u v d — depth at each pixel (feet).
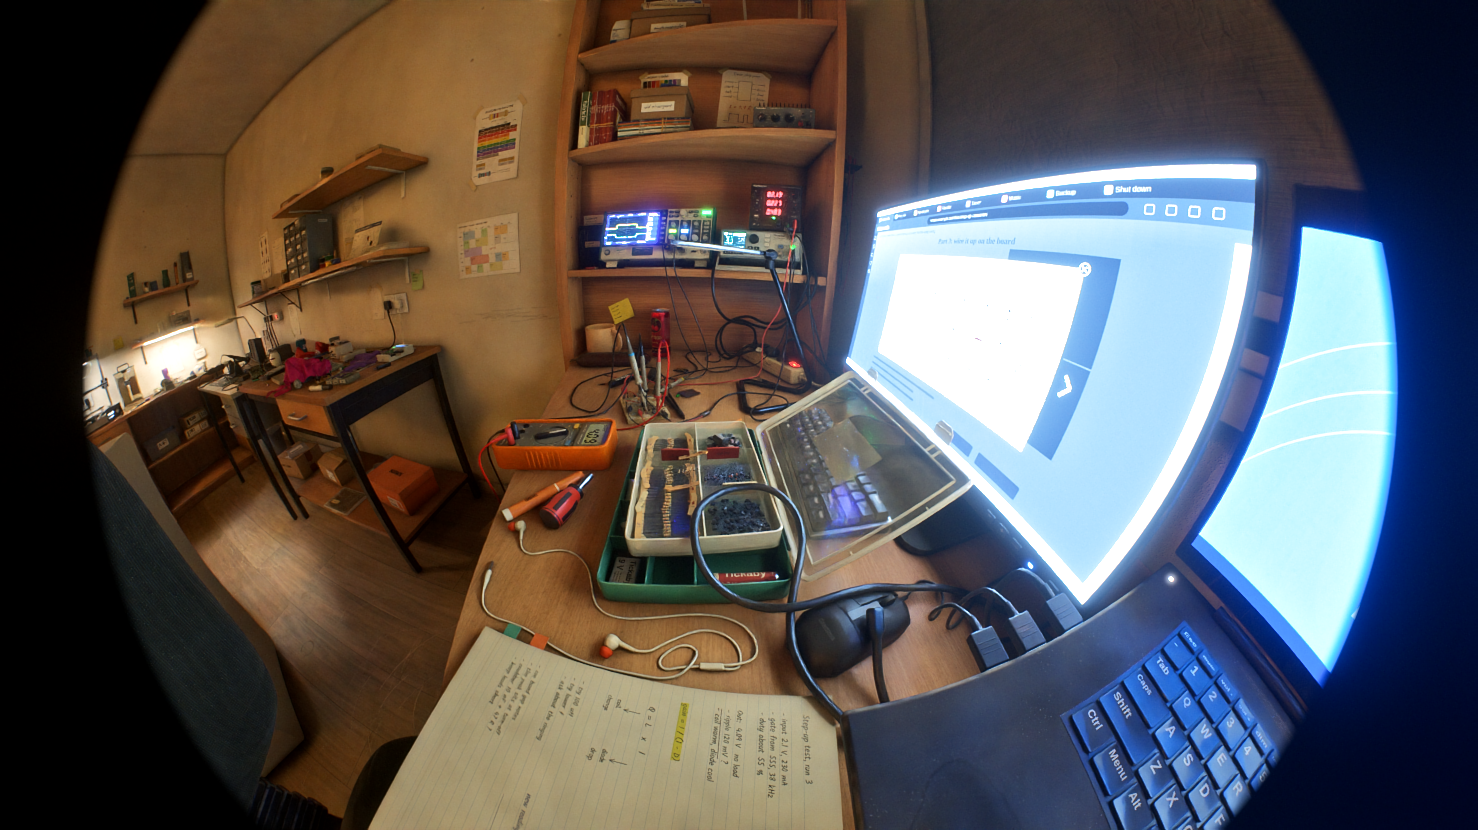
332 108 1.576
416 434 3.756
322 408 1.591
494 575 0.806
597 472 1.422
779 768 0.402
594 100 2.130
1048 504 0.587
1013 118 1.471
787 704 0.549
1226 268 0.168
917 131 2.696
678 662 0.668
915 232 1.345
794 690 0.604
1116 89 0.632
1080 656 0.248
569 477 1.282
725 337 3.444
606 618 0.763
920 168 2.768
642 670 0.632
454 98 2.135
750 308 3.342
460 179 2.565
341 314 2.891
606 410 1.995
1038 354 0.687
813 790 0.349
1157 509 0.301
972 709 0.265
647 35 1.820
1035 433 0.674
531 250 2.999
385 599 2.000
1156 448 0.330
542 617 0.718
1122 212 0.388
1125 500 0.380
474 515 3.666
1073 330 0.570
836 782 0.361
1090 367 0.518
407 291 2.962
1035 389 0.690
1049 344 0.649
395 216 2.562
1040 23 0.857
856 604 0.743
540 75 2.233
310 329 2.857
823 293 2.475
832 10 1.606
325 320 2.866
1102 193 0.431
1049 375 0.645
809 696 0.566
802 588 0.918
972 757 0.201
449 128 2.283
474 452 3.912
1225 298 0.180
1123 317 0.425
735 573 0.904
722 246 1.872
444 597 2.374
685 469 1.264
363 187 2.245
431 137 2.274
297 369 1.618
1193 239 0.228
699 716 0.515
